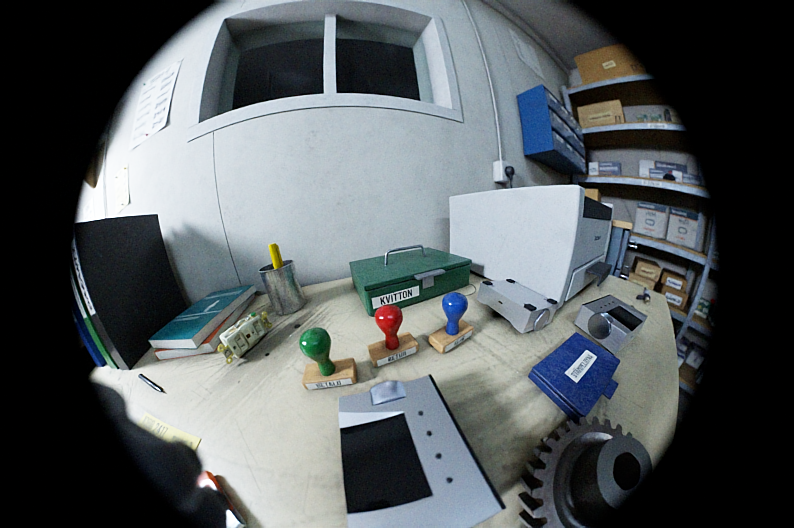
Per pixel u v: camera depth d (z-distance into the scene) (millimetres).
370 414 95
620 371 81
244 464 61
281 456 78
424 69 431
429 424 85
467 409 117
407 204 481
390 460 66
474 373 152
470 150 487
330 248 448
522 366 145
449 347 183
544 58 399
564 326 180
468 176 517
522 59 380
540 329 186
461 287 343
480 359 168
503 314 213
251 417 105
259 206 347
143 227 154
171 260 271
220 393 120
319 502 51
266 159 315
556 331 176
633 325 94
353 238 461
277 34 205
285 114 288
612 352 104
